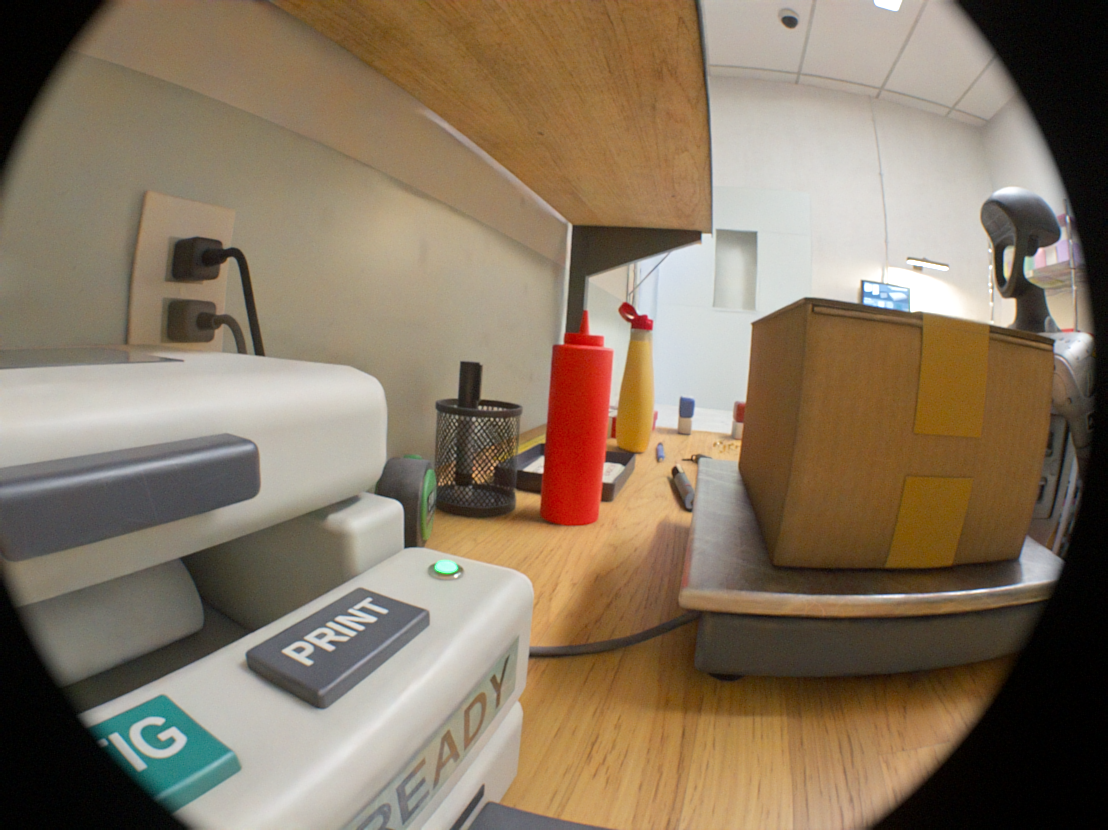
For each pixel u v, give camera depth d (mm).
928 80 1977
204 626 147
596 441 457
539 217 945
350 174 441
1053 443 319
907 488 198
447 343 662
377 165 477
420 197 562
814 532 215
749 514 308
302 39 337
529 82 450
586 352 447
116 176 214
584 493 456
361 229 471
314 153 389
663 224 1005
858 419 207
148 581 121
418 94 482
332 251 435
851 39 1944
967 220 2312
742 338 2789
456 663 95
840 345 209
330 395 127
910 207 2476
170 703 52
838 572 208
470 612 114
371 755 63
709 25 2264
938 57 1695
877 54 1977
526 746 172
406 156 522
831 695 186
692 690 211
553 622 284
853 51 2054
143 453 65
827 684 197
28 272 165
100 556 60
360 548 134
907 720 146
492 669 108
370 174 469
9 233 145
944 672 172
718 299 2957
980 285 2312
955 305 2401
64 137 166
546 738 178
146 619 112
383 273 515
